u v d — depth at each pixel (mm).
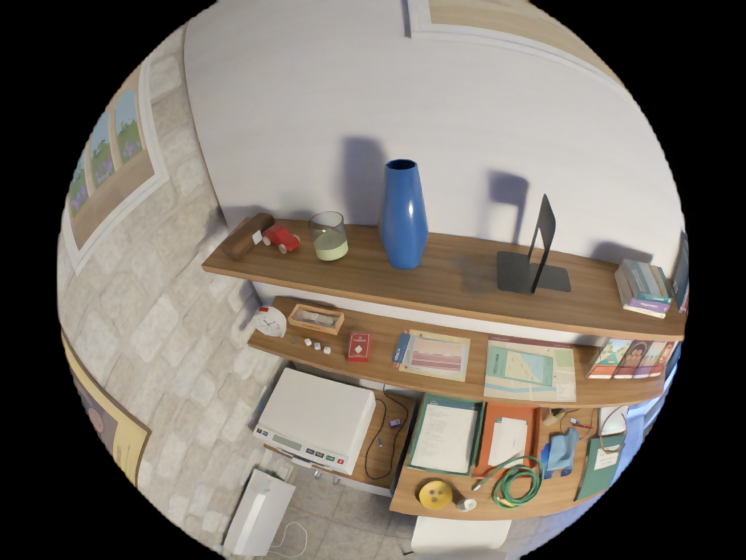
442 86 462
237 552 697
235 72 522
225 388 963
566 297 511
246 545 800
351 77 494
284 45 461
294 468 1533
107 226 444
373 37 421
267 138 641
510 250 627
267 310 865
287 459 1234
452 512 794
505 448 949
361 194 684
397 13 370
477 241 659
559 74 351
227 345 973
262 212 813
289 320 953
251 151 677
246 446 1093
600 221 520
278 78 523
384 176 501
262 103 575
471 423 1056
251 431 1133
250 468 1105
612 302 482
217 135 664
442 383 772
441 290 560
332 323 934
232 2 343
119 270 522
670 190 337
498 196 582
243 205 815
